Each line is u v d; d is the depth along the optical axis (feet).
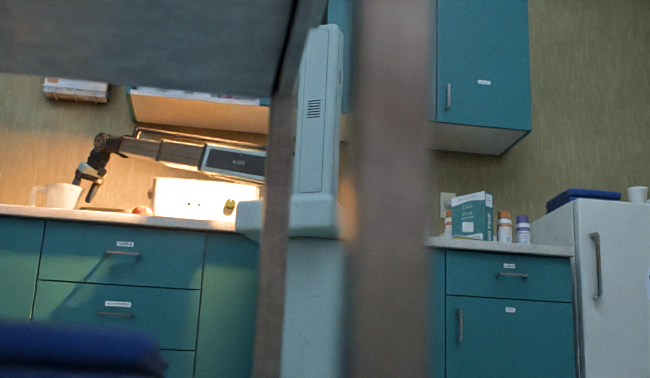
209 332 7.953
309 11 2.490
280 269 2.965
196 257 8.138
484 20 10.570
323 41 7.150
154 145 8.548
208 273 8.113
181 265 8.091
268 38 2.686
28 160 10.150
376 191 0.998
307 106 7.014
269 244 2.984
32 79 10.450
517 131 10.270
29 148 10.194
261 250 2.976
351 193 1.014
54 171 10.165
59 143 10.275
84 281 7.892
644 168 11.570
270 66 2.907
